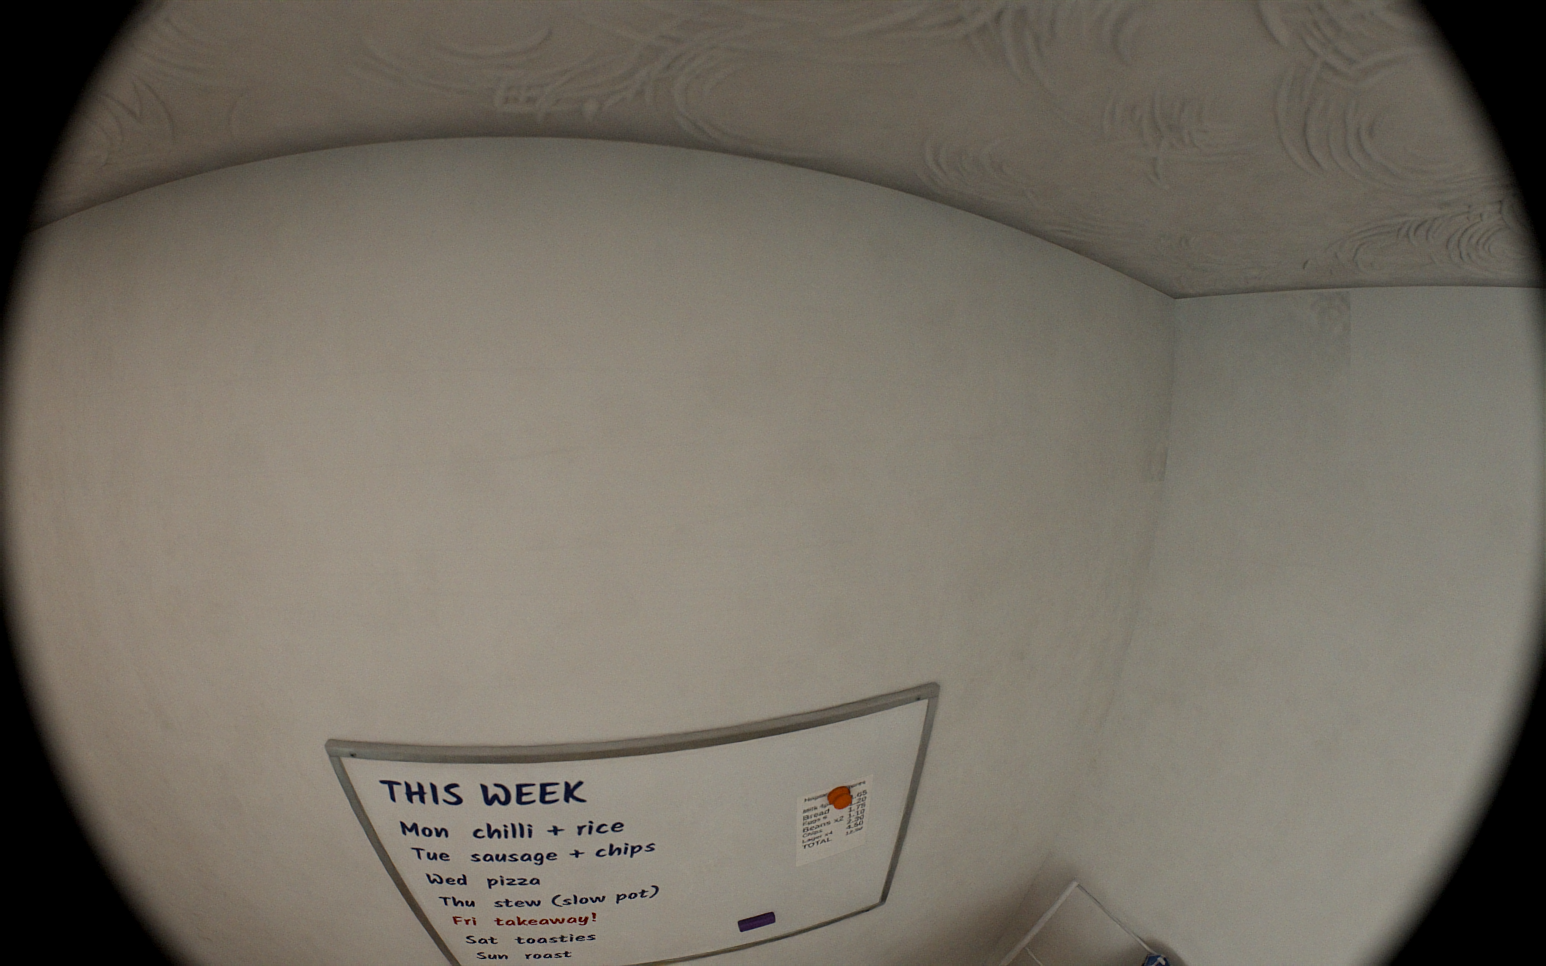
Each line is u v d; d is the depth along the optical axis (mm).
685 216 314
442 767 295
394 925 289
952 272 396
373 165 229
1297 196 199
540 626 321
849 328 370
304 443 242
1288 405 391
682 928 401
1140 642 594
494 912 322
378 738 280
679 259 318
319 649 258
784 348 354
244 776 227
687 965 427
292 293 223
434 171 248
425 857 293
